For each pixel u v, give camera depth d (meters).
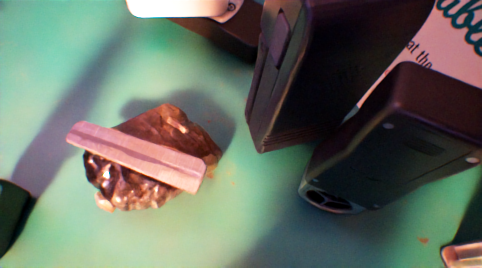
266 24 0.165
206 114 0.254
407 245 0.229
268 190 0.235
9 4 0.277
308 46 0.133
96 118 0.244
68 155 0.231
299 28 0.131
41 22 0.273
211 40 0.283
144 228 0.217
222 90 0.264
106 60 0.265
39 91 0.248
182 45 0.278
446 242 0.233
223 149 0.244
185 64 0.271
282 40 0.148
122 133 0.199
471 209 0.245
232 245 0.218
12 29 0.268
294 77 0.152
